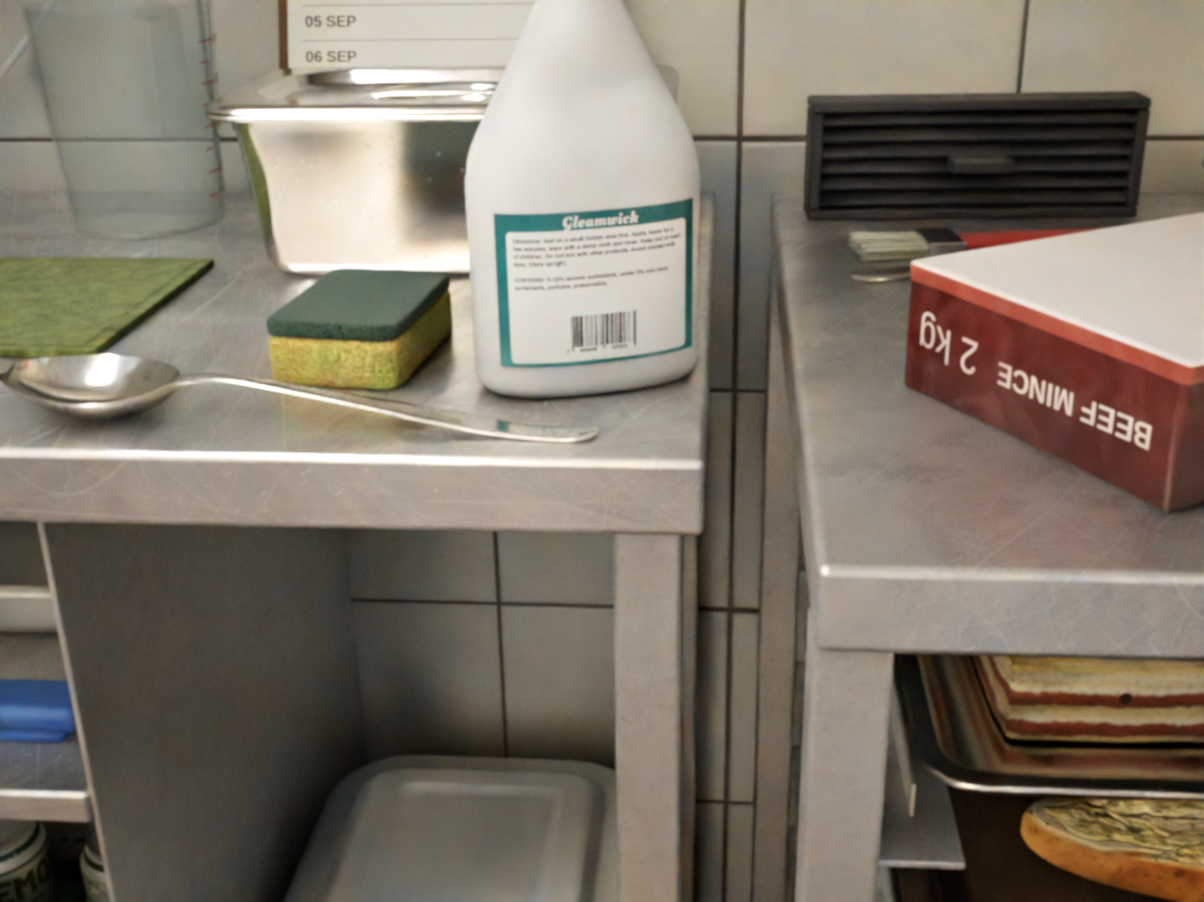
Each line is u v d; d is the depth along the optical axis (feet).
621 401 2.085
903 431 1.959
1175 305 1.819
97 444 1.966
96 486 1.963
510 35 3.183
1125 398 1.719
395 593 4.002
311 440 1.966
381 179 2.612
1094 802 2.241
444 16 3.190
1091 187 3.043
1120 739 2.091
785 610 3.659
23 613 2.671
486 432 1.956
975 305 1.936
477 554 3.931
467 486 1.916
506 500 1.919
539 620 3.997
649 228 2.024
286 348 2.141
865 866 1.788
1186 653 1.596
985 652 1.617
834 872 1.795
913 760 1.987
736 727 4.084
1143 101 2.964
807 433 1.961
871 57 3.324
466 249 2.668
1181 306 1.815
